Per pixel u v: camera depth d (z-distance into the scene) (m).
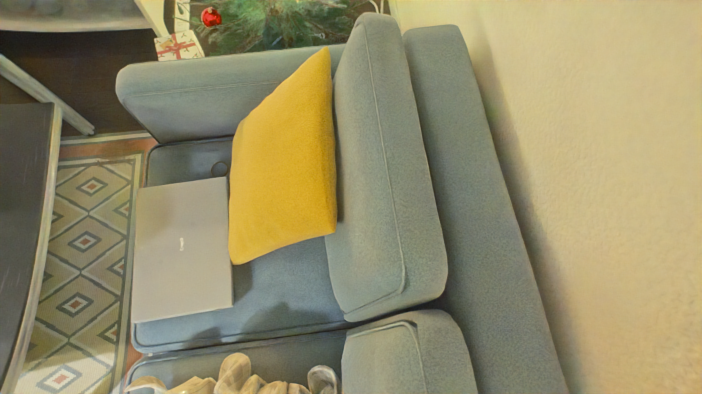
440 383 0.506
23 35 1.771
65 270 1.398
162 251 0.955
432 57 0.801
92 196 1.496
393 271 0.587
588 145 0.549
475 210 0.682
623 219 0.501
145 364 0.908
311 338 0.918
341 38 1.751
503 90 0.784
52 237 1.442
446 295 0.662
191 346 0.925
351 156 0.714
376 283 0.636
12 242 1.205
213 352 0.911
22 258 1.187
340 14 1.455
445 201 0.692
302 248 0.978
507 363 0.595
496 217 0.677
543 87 0.643
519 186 0.760
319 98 0.783
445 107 0.759
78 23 1.630
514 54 0.726
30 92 1.334
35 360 1.299
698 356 0.443
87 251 1.420
